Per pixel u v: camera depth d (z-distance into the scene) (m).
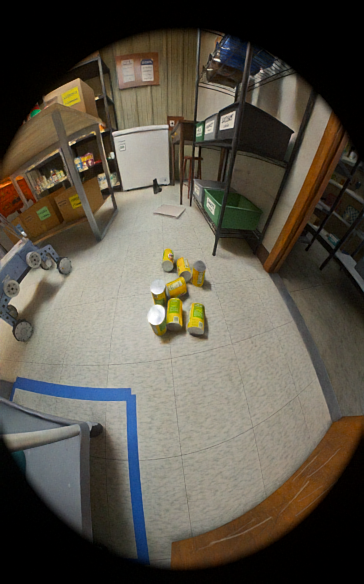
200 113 1.250
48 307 0.547
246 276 0.715
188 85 1.048
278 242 0.601
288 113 0.284
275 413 0.335
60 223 0.780
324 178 0.268
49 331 0.468
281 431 0.297
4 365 0.303
